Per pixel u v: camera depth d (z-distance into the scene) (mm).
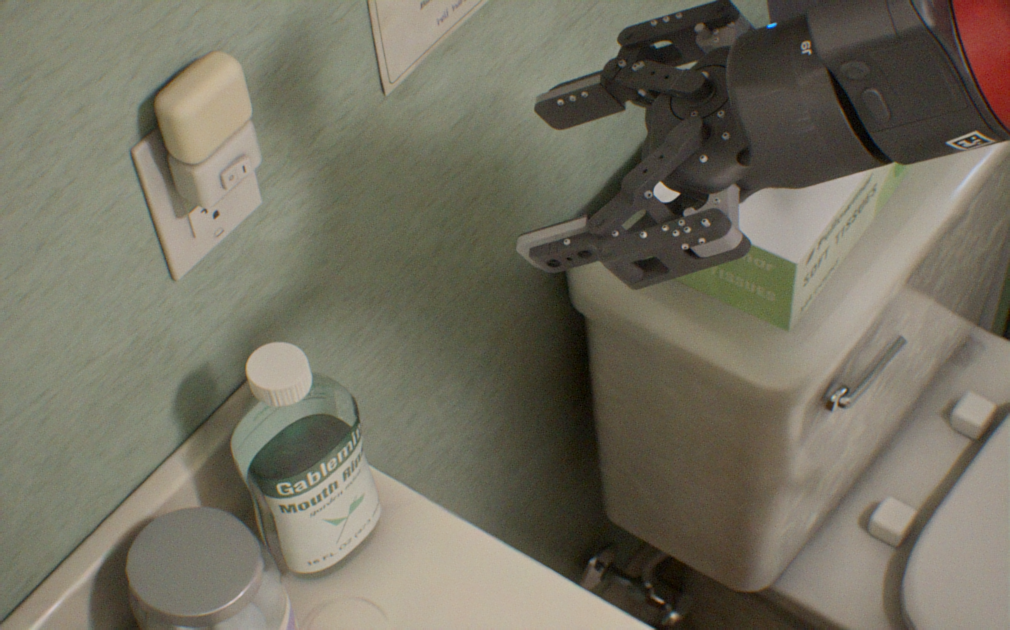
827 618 1641
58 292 965
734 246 811
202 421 1152
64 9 856
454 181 1259
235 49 984
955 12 750
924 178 1440
